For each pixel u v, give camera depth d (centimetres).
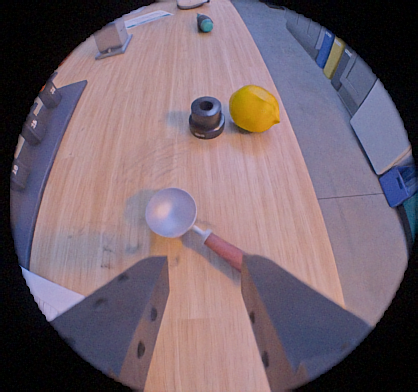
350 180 123.2
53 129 24.0
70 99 26.8
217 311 15.5
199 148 22.7
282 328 5.3
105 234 18.3
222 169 21.4
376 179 123.6
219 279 16.6
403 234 105.7
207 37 35.6
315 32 164.3
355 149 134.9
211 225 18.7
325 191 119.7
